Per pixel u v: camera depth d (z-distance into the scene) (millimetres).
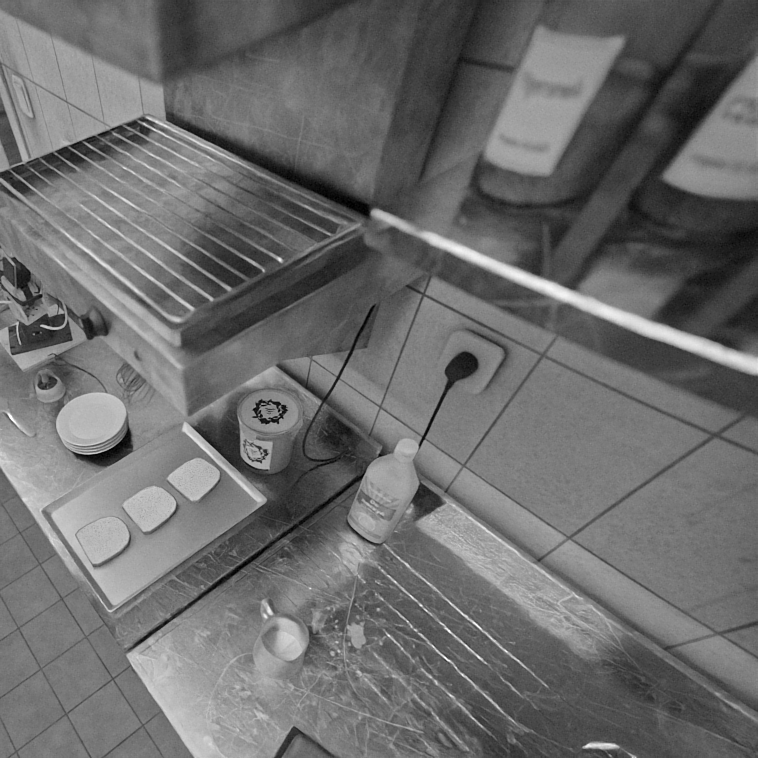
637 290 323
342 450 1047
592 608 765
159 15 294
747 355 284
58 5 358
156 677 817
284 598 875
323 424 1076
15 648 1773
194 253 623
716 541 612
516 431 735
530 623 816
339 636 830
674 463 597
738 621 647
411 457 722
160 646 846
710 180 319
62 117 1341
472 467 843
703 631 689
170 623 863
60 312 1391
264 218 656
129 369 1213
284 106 632
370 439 982
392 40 498
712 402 302
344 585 877
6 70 1468
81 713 1630
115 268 619
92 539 957
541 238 364
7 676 1719
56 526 995
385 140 551
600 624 769
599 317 321
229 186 713
